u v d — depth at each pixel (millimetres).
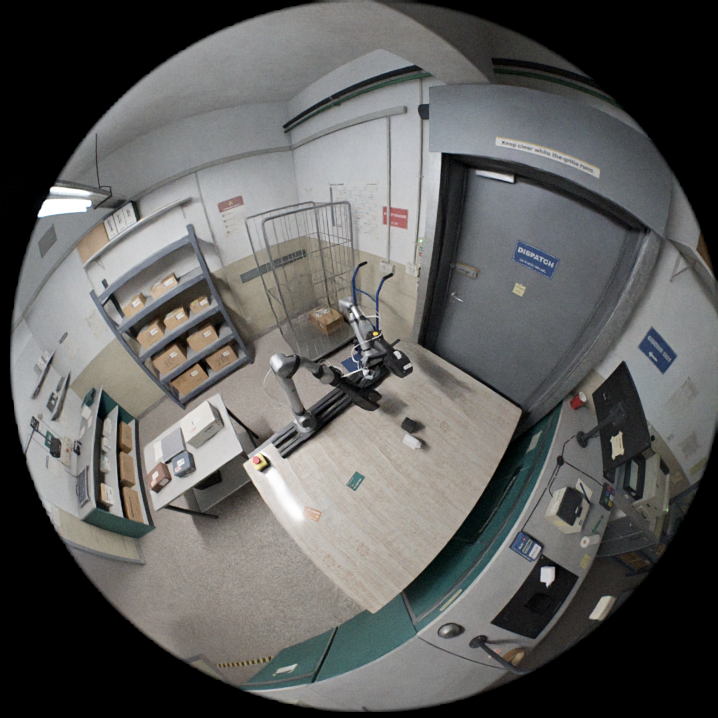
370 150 1100
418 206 1164
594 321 736
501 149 510
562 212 652
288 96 949
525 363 1379
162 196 983
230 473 1338
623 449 396
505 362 1535
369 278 2013
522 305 1192
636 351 487
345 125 1007
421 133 779
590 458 641
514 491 837
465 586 442
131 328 1364
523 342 1318
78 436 620
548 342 1144
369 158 1157
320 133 1193
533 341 1244
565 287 878
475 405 1103
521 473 925
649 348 400
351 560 601
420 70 398
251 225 1914
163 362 1607
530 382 1408
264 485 824
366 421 1075
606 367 693
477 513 1042
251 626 496
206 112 645
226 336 2071
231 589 742
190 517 1139
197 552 908
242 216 1772
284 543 1155
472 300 1507
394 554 616
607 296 619
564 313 958
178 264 1534
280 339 2812
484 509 1001
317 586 914
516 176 728
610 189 240
